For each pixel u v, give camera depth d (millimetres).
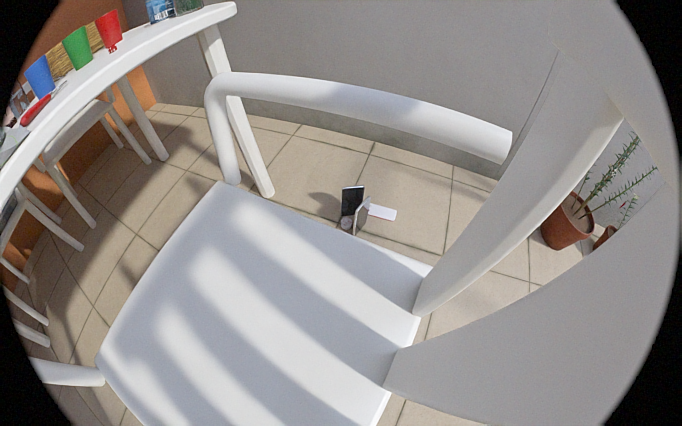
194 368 257
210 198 434
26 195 438
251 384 254
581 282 50
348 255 372
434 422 497
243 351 281
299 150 1150
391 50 810
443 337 157
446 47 717
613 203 755
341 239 388
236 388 248
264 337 295
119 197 977
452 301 731
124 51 252
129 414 418
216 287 334
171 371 248
